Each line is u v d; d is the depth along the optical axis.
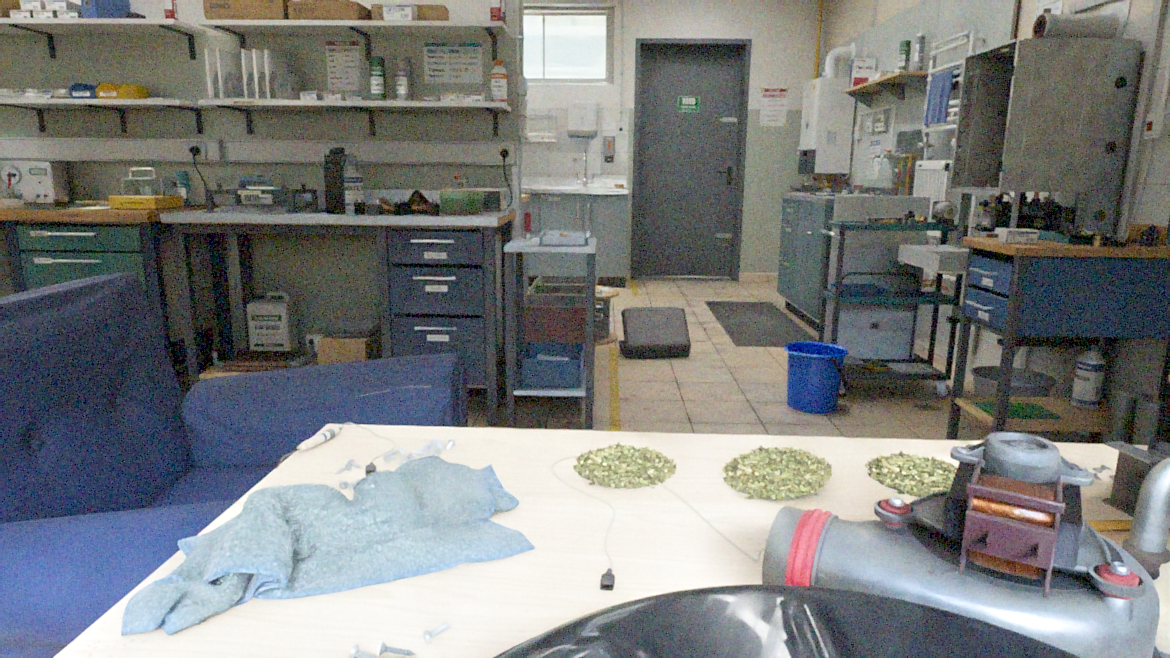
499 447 0.738
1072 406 2.692
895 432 2.949
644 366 3.912
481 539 0.525
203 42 3.227
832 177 5.894
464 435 0.770
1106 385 2.759
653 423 3.026
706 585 0.495
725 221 7.133
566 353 3.224
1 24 3.027
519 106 3.258
